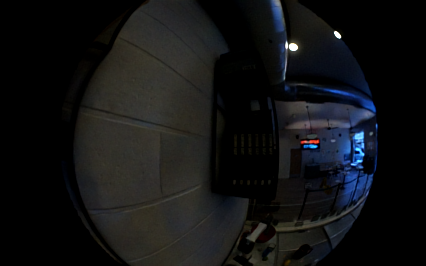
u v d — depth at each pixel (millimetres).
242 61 310
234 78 334
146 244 68
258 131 289
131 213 78
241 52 317
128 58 72
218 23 452
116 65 58
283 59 655
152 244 79
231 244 526
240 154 298
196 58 239
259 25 331
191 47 210
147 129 131
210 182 298
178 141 193
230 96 468
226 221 414
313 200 1879
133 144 108
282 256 263
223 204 383
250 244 318
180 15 120
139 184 108
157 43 110
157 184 138
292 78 1172
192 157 230
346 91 505
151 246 74
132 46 67
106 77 51
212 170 296
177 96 188
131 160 103
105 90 57
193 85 237
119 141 87
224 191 272
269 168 266
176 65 174
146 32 73
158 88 143
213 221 295
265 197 214
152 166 135
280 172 5513
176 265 84
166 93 162
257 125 292
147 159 128
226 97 458
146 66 109
